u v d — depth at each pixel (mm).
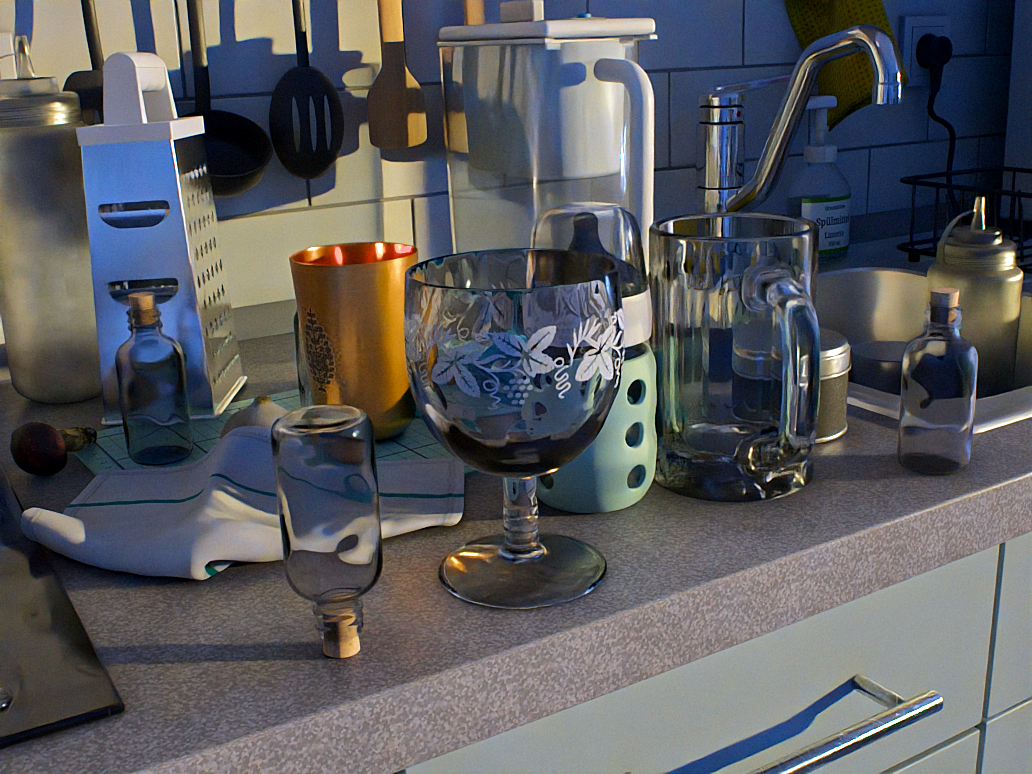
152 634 495
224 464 637
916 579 651
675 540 568
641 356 590
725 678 588
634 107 804
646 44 1161
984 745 730
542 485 609
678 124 1204
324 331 681
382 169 1045
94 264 745
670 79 1187
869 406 750
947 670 688
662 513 601
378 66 1020
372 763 450
